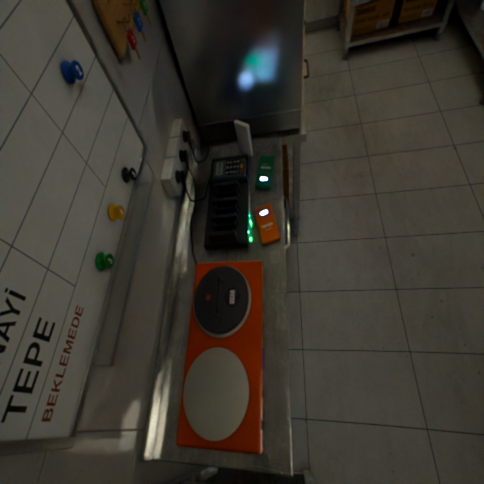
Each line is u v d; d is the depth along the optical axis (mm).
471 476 1204
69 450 498
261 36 929
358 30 2422
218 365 751
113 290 610
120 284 612
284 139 1231
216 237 909
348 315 1590
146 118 825
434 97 2134
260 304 806
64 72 497
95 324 557
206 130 1245
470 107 2021
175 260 943
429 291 1551
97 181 579
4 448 373
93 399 560
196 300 830
